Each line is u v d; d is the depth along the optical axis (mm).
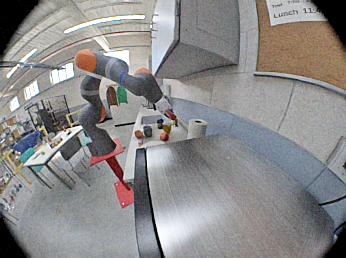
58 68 1319
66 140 920
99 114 522
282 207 66
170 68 473
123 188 1074
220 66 343
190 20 137
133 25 1762
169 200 115
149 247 57
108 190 1003
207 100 531
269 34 89
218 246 54
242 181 135
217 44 198
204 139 279
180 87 900
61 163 1173
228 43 201
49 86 1641
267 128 224
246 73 246
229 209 95
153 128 914
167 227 80
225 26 159
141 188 131
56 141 784
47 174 765
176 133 819
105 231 519
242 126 330
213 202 109
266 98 205
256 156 195
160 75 679
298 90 97
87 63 225
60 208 459
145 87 339
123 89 2552
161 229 77
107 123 3610
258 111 247
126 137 2449
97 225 542
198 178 151
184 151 224
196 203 110
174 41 176
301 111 104
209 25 153
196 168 173
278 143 188
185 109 883
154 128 915
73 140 807
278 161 188
